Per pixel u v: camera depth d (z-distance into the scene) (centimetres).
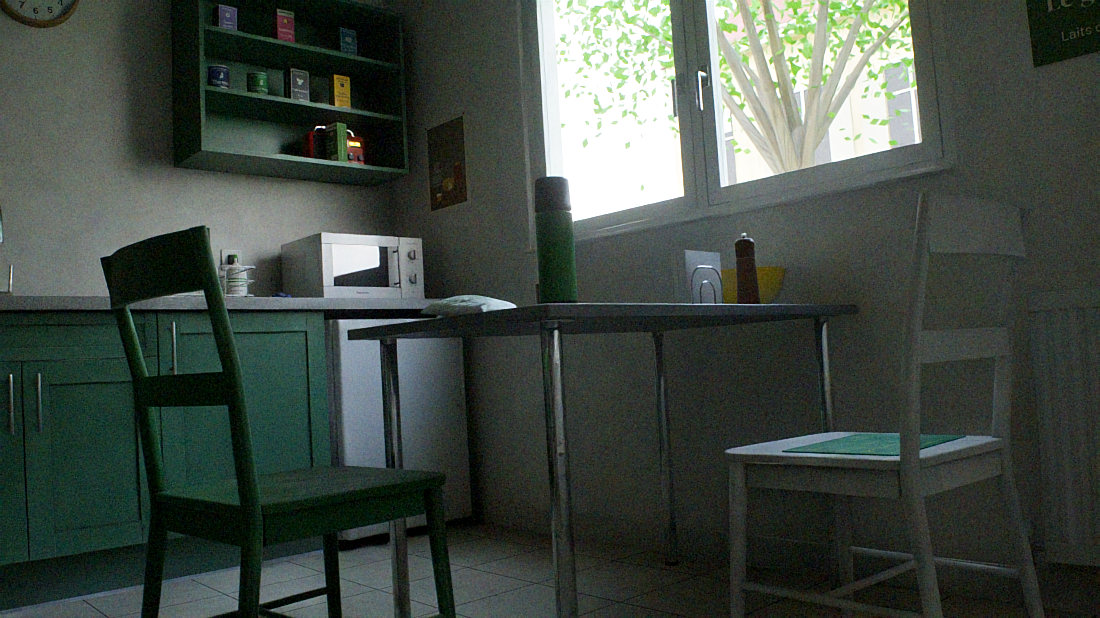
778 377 246.1
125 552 260.8
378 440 316.0
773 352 247.3
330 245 326.3
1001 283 200.1
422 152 379.2
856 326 228.1
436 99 371.1
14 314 239.8
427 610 225.3
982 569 156.1
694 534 267.5
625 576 249.2
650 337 282.0
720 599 219.5
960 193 207.1
